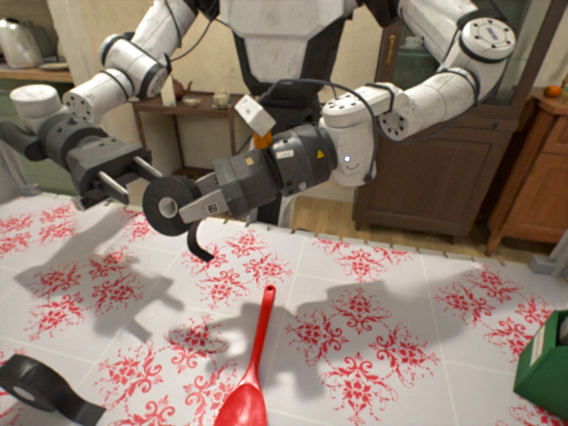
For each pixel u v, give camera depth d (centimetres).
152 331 48.7
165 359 44.8
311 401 40.2
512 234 163.1
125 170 49.1
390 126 47.7
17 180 80.4
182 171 234.9
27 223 72.4
